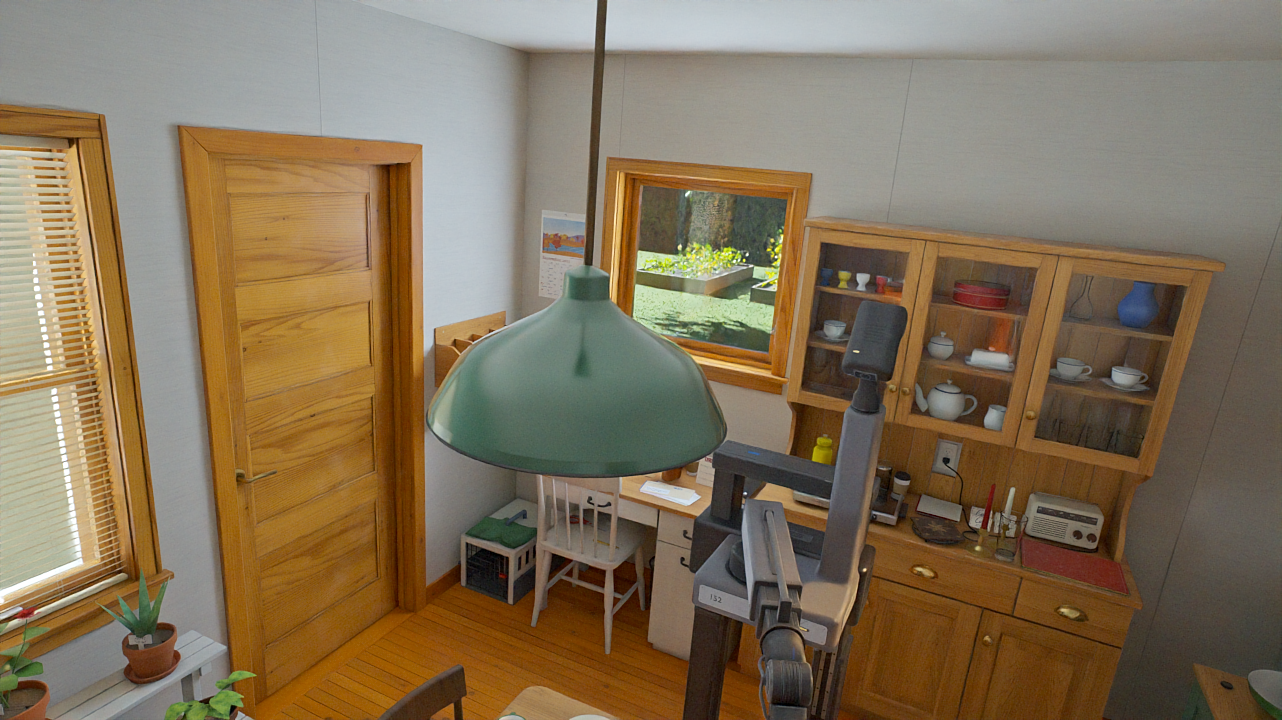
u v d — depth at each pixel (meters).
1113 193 2.508
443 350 3.131
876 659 2.785
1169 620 2.723
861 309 1.588
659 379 0.816
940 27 2.115
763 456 1.918
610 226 3.367
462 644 3.174
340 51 2.437
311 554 2.852
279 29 2.226
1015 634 2.533
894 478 2.943
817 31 2.324
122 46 1.855
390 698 2.832
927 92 2.690
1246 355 2.447
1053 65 2.504
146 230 1.984
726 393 3.314
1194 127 2.376
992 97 2.603
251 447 2.515
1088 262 2.315
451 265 3.154
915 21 2.064
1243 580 2.594
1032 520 2.692
